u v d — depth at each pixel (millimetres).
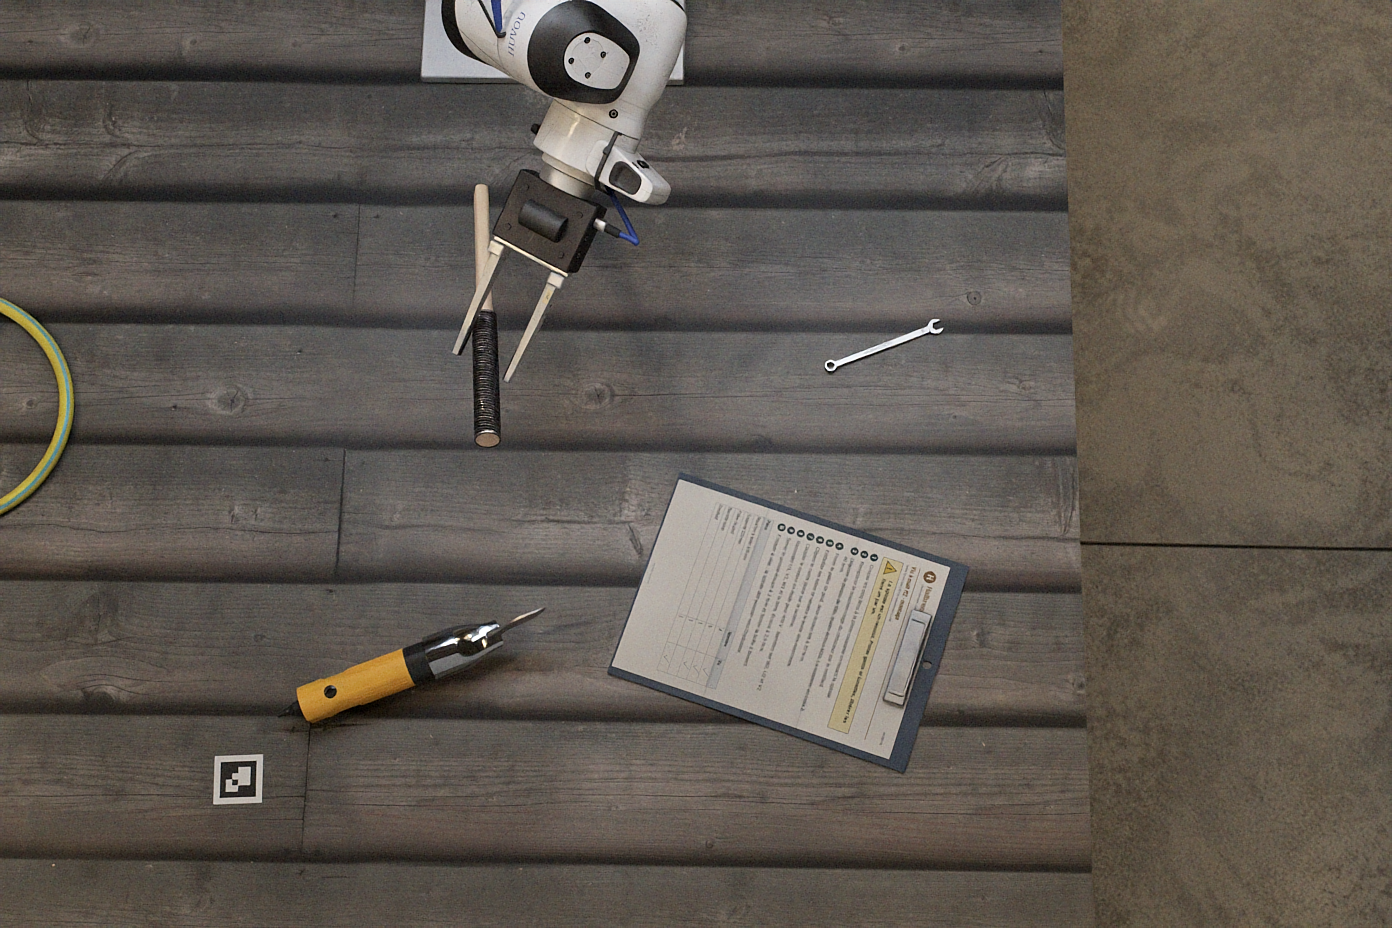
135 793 1976
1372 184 2996
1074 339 2931
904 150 2162
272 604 2028
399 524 2050
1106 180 3001
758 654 2007
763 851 1957
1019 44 2197
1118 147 3015
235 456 2071
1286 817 2738
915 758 1981
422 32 2205
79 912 1945
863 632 2013
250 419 2082
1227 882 2715
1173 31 3068
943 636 2012
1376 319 2937
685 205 2146
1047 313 2110
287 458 2070
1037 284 2119
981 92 2181
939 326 2106
